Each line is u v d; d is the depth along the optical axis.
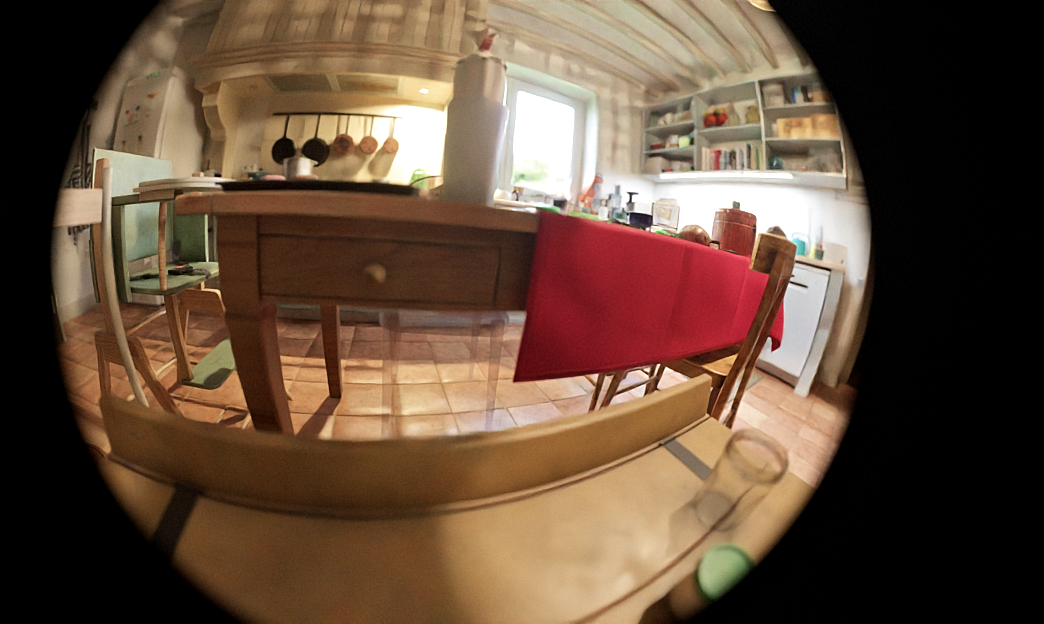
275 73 1.313
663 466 0.256
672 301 0.455
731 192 1.940
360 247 0.362
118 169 0.347
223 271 0.316
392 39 1.461
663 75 2.211
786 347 1.077
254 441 0.182
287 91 1.733
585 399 1.158
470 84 0.358
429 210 0.327
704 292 0.476
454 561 0.160
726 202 2.013
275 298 0.351
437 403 1.080
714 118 1.778
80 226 0.748
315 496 0.190
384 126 2.112
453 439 0.238
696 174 2.103
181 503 0.123
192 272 0.549
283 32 1.234
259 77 1.416
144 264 1.223
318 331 1.593
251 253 0.322
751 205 1.732
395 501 0.210
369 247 0.364
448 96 2.011
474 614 0.110
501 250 0.409
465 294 0.409
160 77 0.931
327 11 1.272
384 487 0.209
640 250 0.405
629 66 2.310
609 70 2.441
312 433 0.787
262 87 1.587
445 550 0.171
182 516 0.112
